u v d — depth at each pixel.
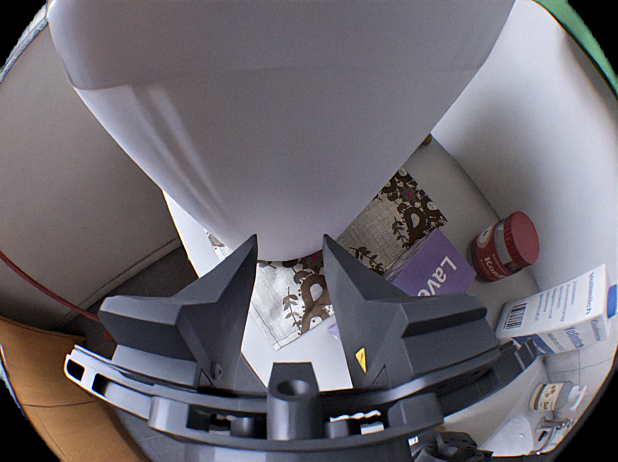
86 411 0.452
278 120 0.058
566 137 0.147
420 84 0.054
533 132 0.197
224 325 0.076
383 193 0.311
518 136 0.225
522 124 0.209
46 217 0.439
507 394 0.197
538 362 0.213
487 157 0.294
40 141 0.282
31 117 0.208
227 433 0.798
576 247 0.178
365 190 0.128
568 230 0.190
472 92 0.256
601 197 0.112
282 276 0.259
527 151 0.221
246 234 0.161
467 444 0.091
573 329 0.104
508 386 0.203
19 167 0.246
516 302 0.230
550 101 0.146
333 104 0.055
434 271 0.195
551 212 0.216
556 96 0.132
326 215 0.142
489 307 0.256
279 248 0.200
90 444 0.276
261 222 0.134
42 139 0.285
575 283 0.126
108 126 0.065
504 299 0.261
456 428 0.184
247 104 0.051
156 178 0.105
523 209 0.268
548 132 0.173
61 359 0.530
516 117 0.212
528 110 0.188
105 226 0.707
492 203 0.324
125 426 0.675
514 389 0.199
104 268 0.865
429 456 0.093
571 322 0.106
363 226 0.289
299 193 0.103
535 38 0.106
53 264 0.571
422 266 0.196
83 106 0.345
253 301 0.245
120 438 0.522
